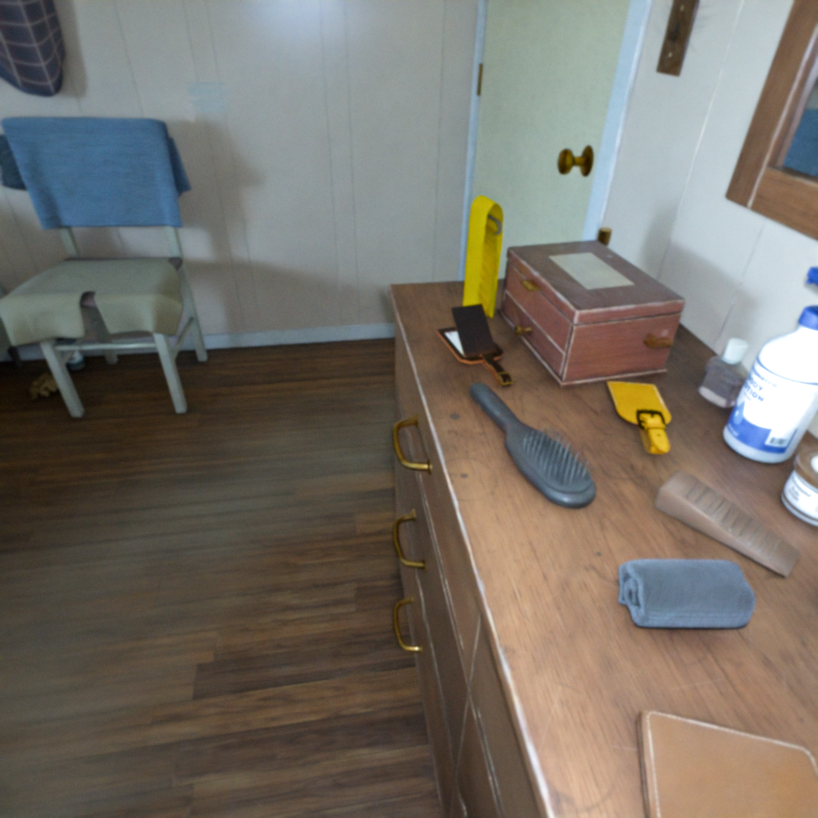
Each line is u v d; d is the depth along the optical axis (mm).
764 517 568
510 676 430
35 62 1740
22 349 2307
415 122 2041
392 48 1897
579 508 566
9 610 1393
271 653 1308
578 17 1214
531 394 740
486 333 824
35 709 1203
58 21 1705
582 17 1197
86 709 1203
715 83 820
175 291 1841
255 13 1787
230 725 1179
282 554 1540
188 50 1816
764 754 373
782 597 492
